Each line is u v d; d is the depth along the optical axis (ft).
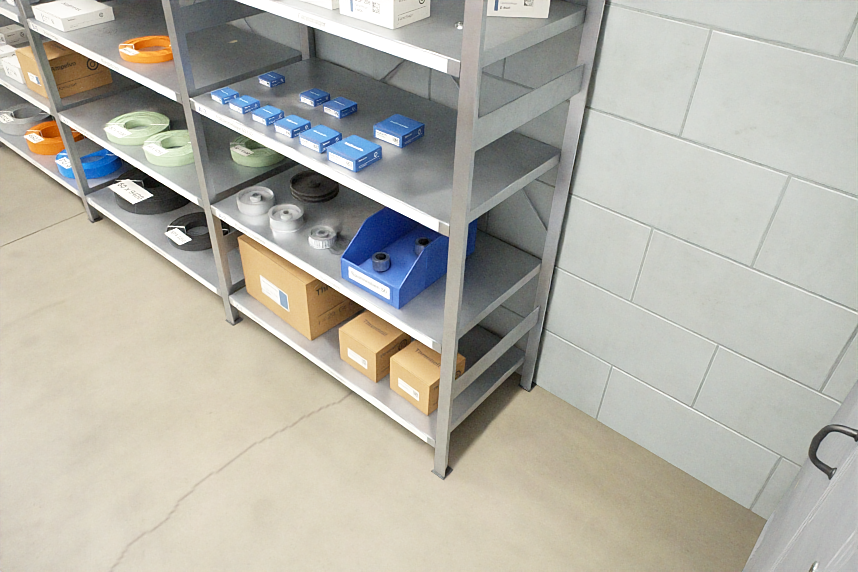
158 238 8.630
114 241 9.324
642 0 4.760
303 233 6.650
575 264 6.292
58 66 8.747
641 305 6.012
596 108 5.395
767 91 4.500
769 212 4.870
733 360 5.653
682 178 5.189
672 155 5.155
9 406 6.973
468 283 6.109
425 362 6.442
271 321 7.457
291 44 7.503
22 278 8.622
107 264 8.910
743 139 4.750
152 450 6.599
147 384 7.274
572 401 7.210
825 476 3.510
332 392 7.271
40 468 6.395
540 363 7.262
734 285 5.322
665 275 5.700
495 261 6.388
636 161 5.379
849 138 4.310
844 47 4.103
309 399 7.182
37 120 10.728
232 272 8.126
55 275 8.692
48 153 10.230
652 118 5.121
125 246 9.240
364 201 7.158
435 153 5.565
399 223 6.492
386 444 6.750
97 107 8.763
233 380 7.361
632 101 5.163
